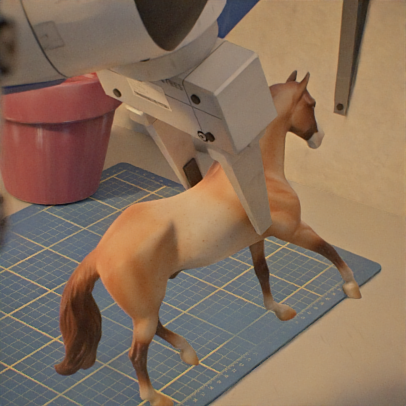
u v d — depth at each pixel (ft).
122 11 1.582
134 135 4.228
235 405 2.883
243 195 2.341
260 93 2.148
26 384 2.871
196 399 2.875
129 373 2.946
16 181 3.659
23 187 3.658
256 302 3.289
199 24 2.025
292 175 4.039
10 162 3.624
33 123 3.478
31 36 1.611
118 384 2.902
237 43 3.962
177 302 3.255
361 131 3.848
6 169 3.661
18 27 1.602
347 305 3.333
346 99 3.813
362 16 3.690
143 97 2.268
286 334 3.159
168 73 2.112
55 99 3.448
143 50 1.656
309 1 3.776
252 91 2.130
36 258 3.399
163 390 2.896
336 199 3.913
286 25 3.847
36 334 3.062
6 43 0.465
